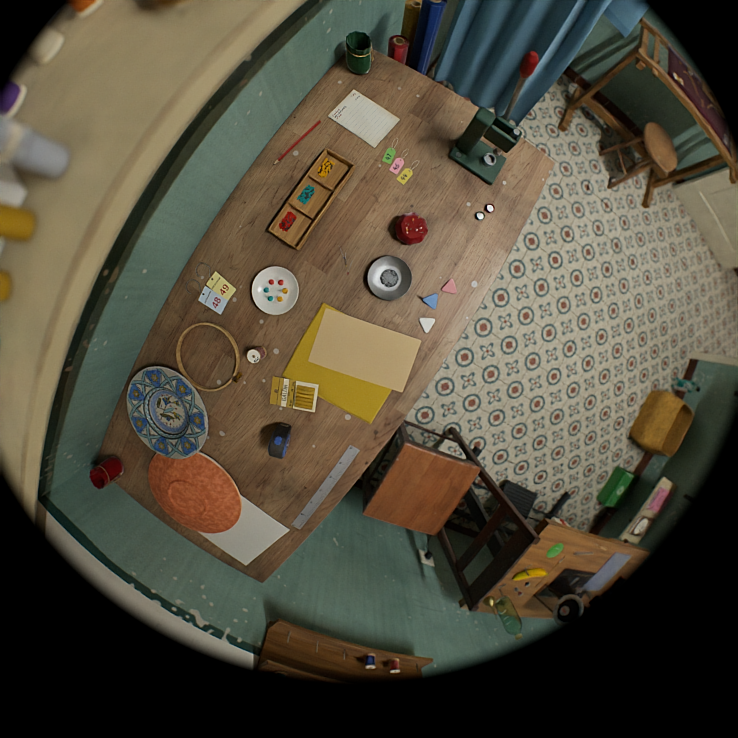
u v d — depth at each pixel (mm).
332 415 627
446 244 640
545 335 1503
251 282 638
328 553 856
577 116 1554
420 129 650
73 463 513
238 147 567
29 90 124
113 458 604
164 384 594
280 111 614
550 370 1495
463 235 640
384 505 1034
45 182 120
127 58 123
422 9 533
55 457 433
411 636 583
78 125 121
